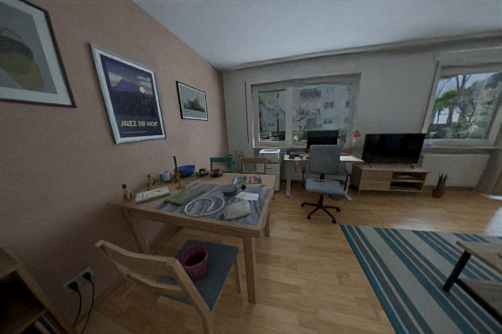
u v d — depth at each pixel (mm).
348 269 1117
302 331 764
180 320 836
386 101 2162
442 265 1048
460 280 806
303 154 2642
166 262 382
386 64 2026
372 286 964
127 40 1062
